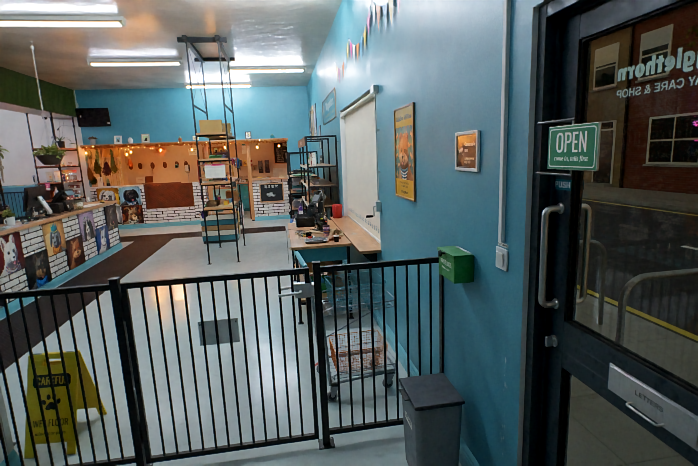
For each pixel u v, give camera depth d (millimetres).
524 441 1689
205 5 4930
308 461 2322
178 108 10507
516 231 1601
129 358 2181
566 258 1443
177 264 6876
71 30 5636
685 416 1036
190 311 4708
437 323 2528
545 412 1629
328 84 6685
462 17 1920
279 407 2834
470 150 1916
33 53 6696
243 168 13670
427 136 2472
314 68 8682
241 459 2360
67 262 6265
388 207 3489
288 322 4279
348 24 4661
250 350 3692
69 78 8730
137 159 13110
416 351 2994
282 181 11229
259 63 8082
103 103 10217
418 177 2684
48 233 5759
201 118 10633
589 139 1128
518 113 1533
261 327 4182
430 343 2450
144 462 2288
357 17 4167
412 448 2132
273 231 9540
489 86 1724
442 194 2306
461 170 2012
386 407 2475
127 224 10786
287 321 4306
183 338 4000
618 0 1156
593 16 1249
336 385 2858
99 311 2117
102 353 3755
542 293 1486
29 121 10029
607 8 1195
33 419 2467
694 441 1017
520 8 1475
